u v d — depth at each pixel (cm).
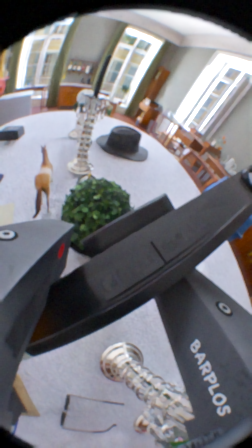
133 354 28.3
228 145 177.7
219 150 178.4
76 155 47.9
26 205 37.9
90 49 124.2
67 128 69.6
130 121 339.0
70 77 193.8
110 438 11.8
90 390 21.3
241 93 106.3
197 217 5.1
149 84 274.7
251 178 5.8
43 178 30.9
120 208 26.2
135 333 33.7
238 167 174.2
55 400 16.0
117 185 29.9
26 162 45.3
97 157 63.0
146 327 35.6
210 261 58.7
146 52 169.8
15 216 34.7
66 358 24.1
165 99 272.1
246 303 56.5
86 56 143.8
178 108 236.9
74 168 50.6
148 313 37.9
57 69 149.7
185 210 5.5
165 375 29.3
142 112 320.7
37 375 18.4
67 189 47.2
